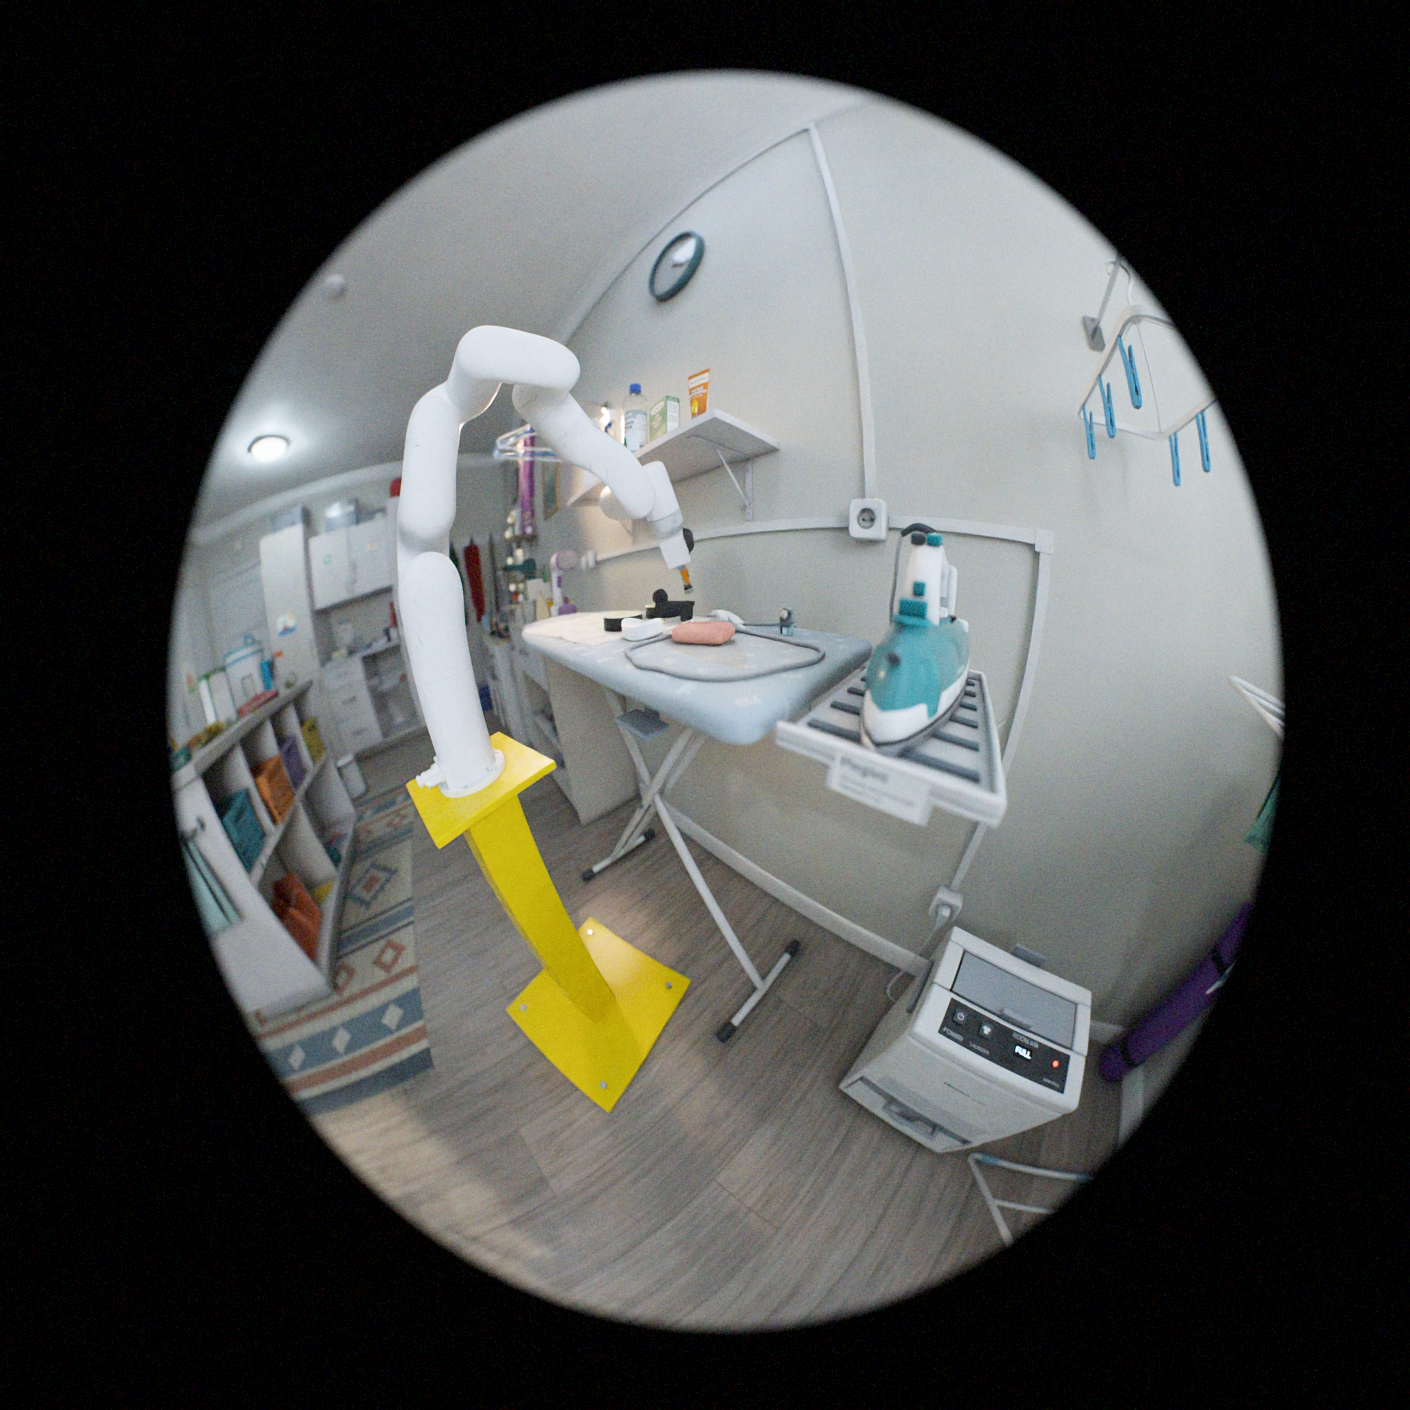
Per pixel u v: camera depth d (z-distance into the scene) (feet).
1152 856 0.679
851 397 1.567
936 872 2.034
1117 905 0.867
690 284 1.897
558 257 1.840
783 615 1.642
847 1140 1.082
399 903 2.494
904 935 2.348
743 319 1.780
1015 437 0.984
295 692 1.876
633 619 1.809
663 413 1.929
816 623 2.321
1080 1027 0.458
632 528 3.567
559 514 5.150
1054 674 1.212
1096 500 0.752
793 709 0.972
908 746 0.695
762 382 1.937
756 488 2.320
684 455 2.145
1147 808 0.746
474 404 0.837
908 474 1.531
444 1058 1.206
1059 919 1.250
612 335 2.880
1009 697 1.456
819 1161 0.973
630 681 1.135
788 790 2.959
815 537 2.120
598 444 1.349
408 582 0.812
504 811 1.354
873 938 2.583
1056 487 0.916
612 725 4.695
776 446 2.002
